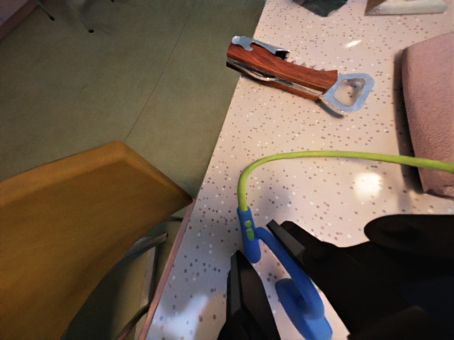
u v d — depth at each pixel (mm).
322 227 99
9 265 82
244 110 135
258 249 83
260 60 131
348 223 99
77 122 1079
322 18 162
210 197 110
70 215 78
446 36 123
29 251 82
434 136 100
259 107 134
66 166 58
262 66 130
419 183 105
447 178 91
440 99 106
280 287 76
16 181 57
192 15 1385
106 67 1242
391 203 101
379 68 137
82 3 1498
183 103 1089
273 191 108
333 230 98
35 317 121
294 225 70
